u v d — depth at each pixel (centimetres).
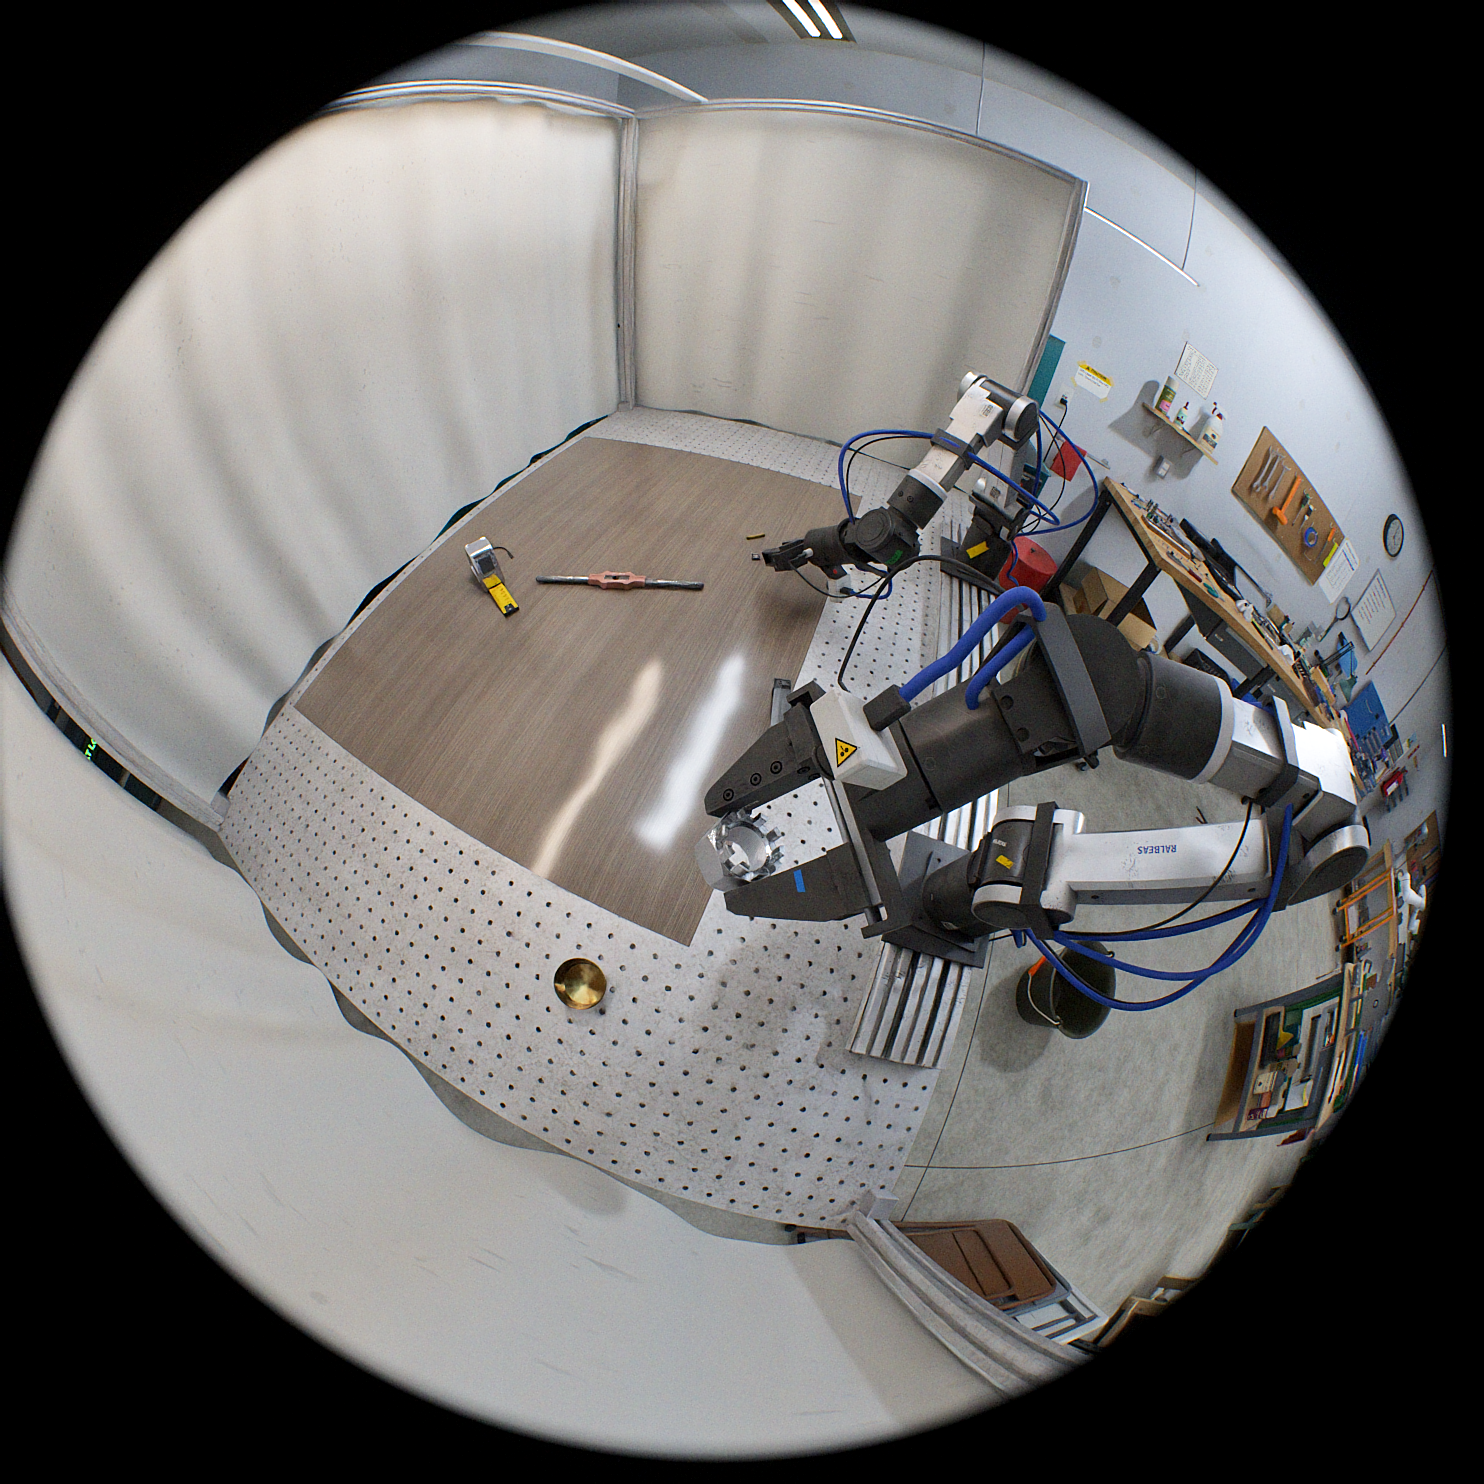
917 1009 37.5
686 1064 36.2
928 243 52.2
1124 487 132.8
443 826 46.9
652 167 49.2
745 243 66.6
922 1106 33.4
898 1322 9.0
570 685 58.6
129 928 9.3
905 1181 78.2
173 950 13.6
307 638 57.2
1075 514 164.8
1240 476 86.6
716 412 112.1
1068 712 15.1
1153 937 20.8
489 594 67.4
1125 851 23.9
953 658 15.4
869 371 87.4
